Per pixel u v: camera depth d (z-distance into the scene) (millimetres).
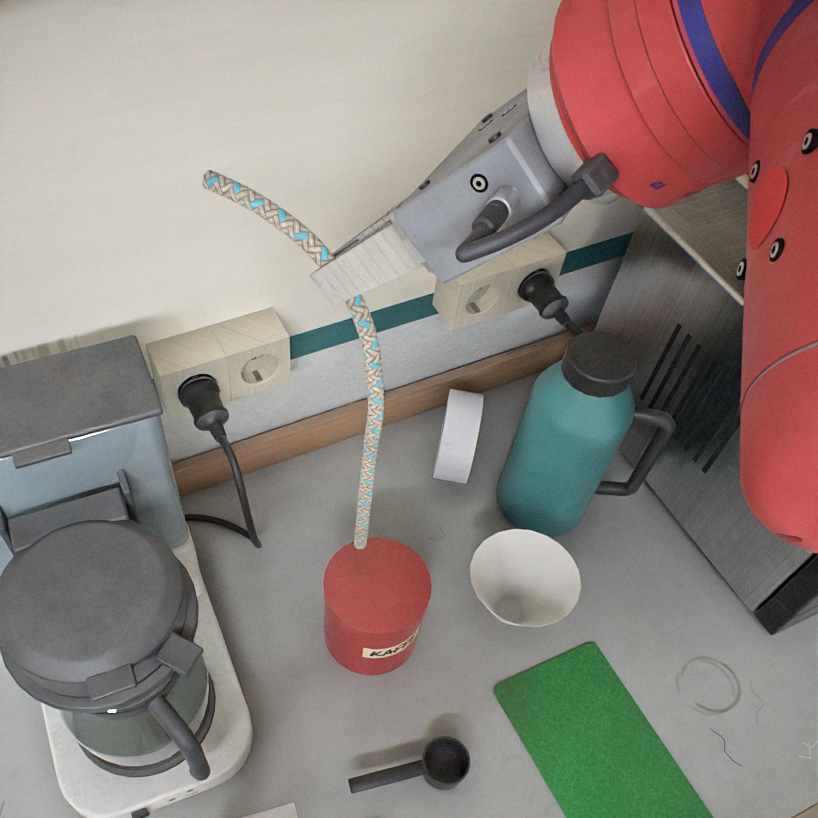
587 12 294
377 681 839
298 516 946
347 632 774
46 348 724
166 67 575
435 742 784
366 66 642
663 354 869
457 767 791
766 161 219
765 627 869
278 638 862
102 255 674
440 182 353
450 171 356
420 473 986
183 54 573
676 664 862
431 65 666
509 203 331
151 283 718
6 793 766
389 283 850
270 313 798
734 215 816
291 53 607
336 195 729
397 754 799
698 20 261
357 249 442
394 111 686
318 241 483
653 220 816
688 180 311
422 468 990
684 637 879
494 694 835
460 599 895
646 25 274
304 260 774
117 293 710
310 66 621
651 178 310
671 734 820
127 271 697
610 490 910
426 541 934
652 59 276
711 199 829
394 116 690
